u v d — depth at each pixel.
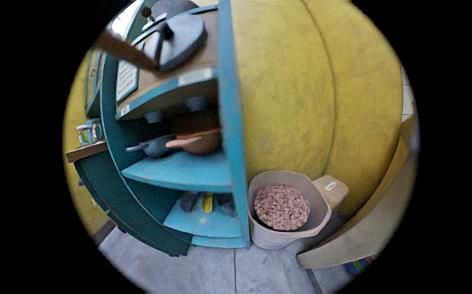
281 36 0.260
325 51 0.264
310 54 0.290
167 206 0.255
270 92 0.373
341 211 0.276
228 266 0.186
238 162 0.099
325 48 0.254
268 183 0.474
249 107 0.391
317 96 0.378
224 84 0.075
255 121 0.411
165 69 0.089
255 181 0.441
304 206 0.247
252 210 0.468
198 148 0.180
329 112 0.409
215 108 0.376
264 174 0.469
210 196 0.380
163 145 0.203
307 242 0.238
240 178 0.106
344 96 0.295
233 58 0.067
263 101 0.385
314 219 0.184
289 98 0.383
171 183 0.111
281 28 0.235
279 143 0.449
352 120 0.278
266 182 0.472
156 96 0.102
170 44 0.062
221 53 0.064
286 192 0.342
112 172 0.088
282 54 0.305
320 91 0.368
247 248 0.284
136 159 0.171
